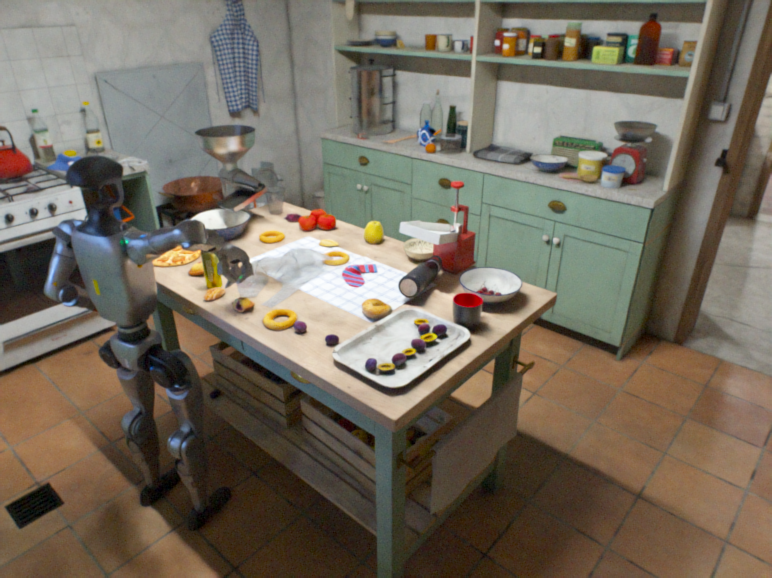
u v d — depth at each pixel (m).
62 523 2.041
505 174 2.929
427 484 1.935
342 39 3.651
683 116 2.422
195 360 2.943
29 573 1.865
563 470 2.249
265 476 2.233
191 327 3.235
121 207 3.522
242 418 2.242
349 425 2.101
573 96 2.949
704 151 2.636
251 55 3.861
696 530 1.995
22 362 2.939
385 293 1.789
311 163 4.555
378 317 1.638
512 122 3.235
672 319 3.024
